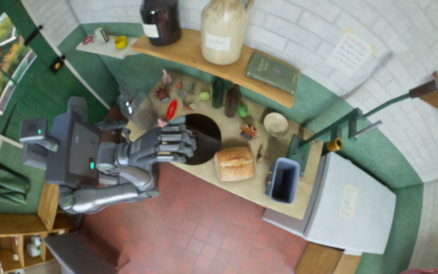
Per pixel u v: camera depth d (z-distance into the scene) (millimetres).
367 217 714
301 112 829
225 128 880
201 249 1332
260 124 907
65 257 578
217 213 1458
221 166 739
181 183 1513
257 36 530
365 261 789
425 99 224
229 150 762
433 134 280
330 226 690
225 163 733
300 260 1328
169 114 876
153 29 447
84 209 473
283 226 981
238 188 790
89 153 641
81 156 570
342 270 792
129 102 1654
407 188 708
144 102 887
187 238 1354
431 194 398
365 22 243
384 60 298
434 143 295
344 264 810
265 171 828
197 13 512
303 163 848
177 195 1474
